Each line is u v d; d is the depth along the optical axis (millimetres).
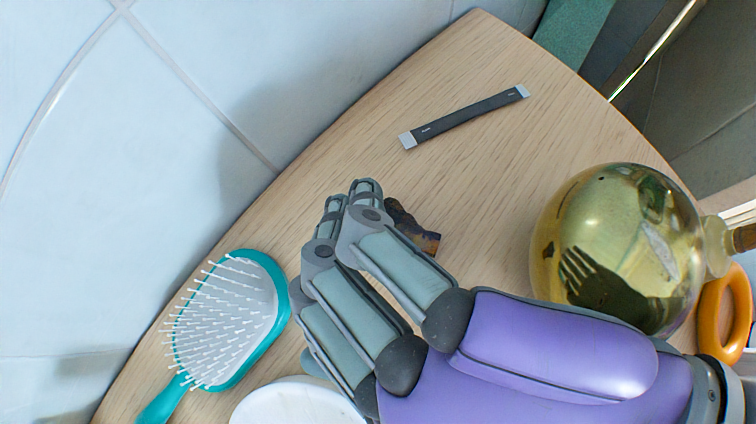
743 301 129
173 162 126
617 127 193
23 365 78
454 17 230
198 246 187
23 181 57
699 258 74
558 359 51
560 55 501
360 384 81
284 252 189
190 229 169
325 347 95
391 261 71
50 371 103
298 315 106
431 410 61
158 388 171
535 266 130
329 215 117
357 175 197
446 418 60
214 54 104
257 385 169
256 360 167
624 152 188
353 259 80
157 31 76
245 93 135
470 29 223
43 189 68
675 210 81
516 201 186
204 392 169
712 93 271
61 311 101
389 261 71
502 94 198
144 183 117
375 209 87
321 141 206
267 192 200
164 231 149
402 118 205
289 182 200
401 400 66
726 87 229
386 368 67
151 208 131
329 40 152
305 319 102
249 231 194
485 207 186
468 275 177
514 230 181
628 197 92
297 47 139
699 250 75
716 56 268
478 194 189
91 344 136
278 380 158
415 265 70
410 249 73
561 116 198
